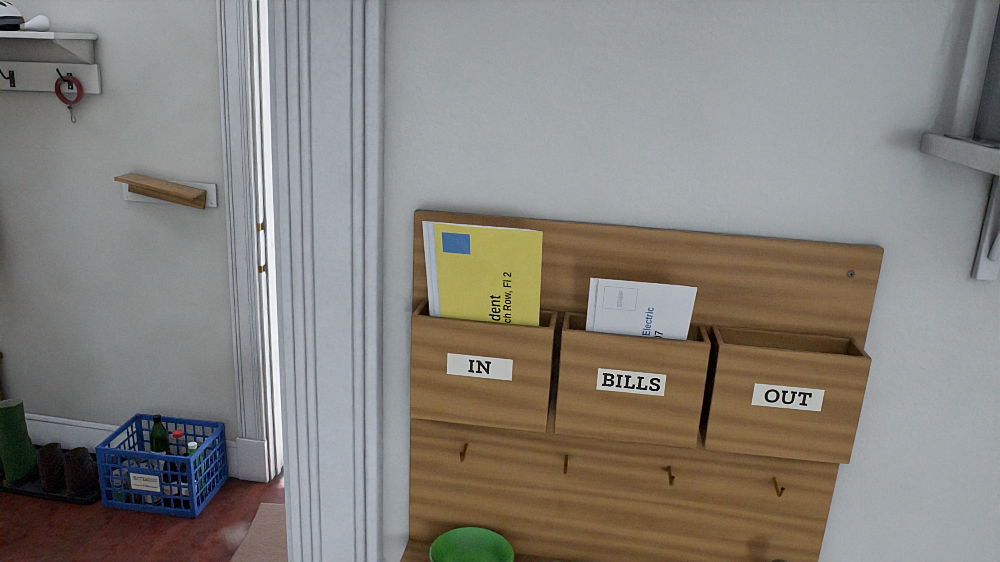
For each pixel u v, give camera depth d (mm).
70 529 2790
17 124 2903
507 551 884
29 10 2765
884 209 766
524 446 884
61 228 3004
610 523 897
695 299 806
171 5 2686
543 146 797
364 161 813
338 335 876
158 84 2776
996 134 658
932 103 731
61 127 2880
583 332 770
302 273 858
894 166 753
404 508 948
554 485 893
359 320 863
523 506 907
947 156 681
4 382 3263
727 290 798
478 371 798
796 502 856
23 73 2816
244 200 2839
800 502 855
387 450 928
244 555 2704
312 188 830
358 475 921
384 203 839
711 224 795
